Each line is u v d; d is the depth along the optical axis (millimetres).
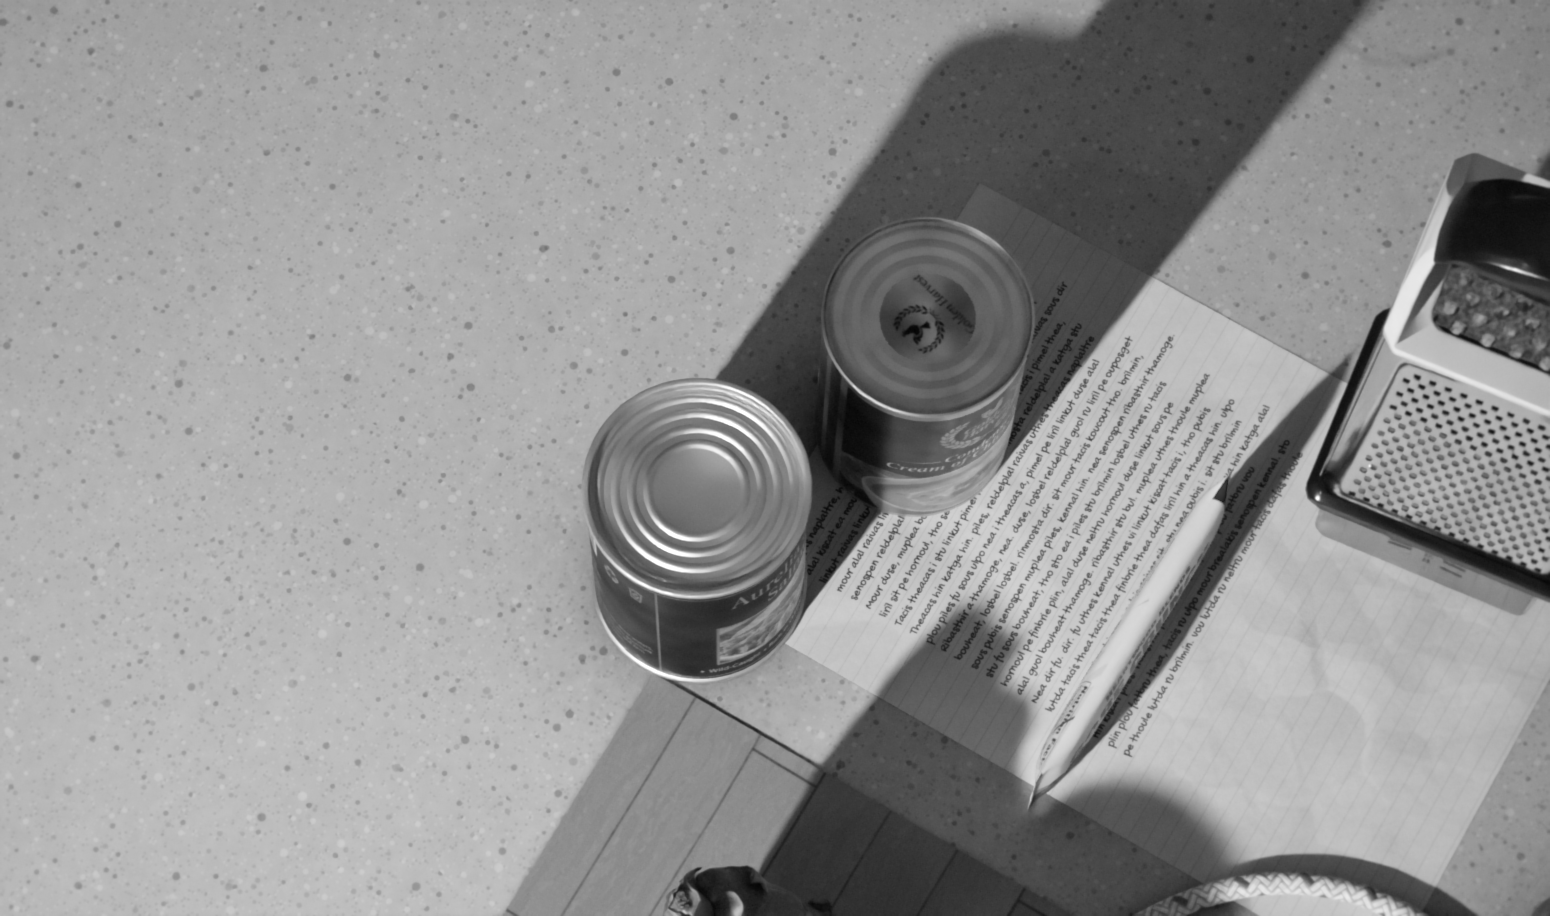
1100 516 1639
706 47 1706
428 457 1647
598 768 1605
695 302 1669
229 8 1711
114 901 1589
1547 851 1595
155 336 1664
